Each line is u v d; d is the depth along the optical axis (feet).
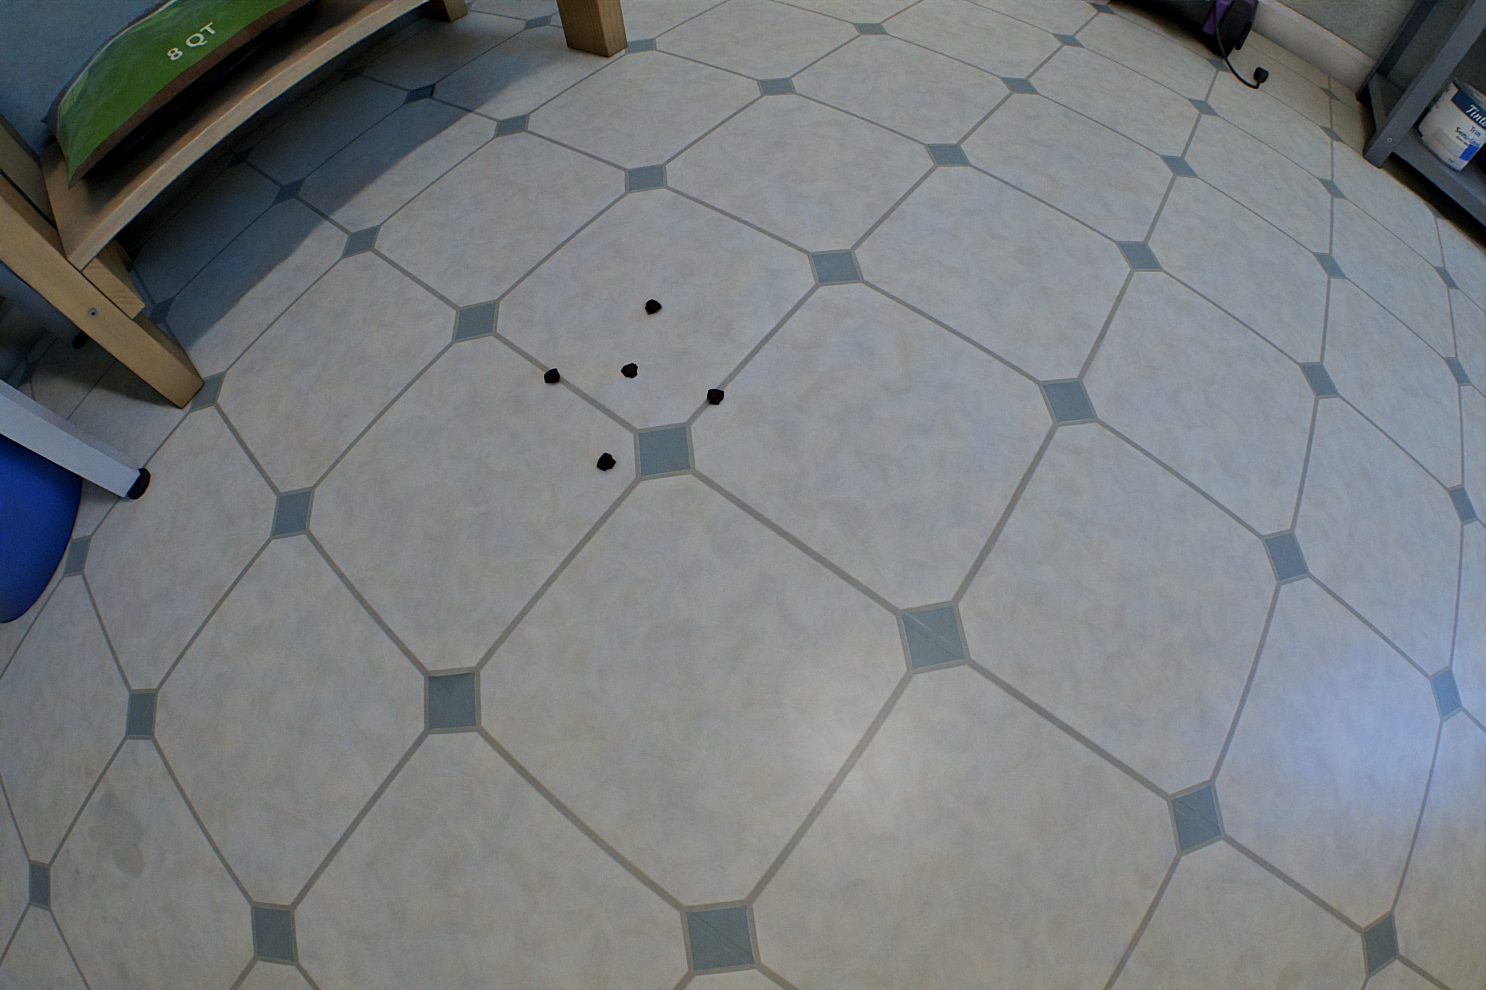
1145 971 0.949
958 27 2.348
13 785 1.039
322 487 1.421
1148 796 1.098
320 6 1.463
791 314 1.598
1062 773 1.130
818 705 1.204
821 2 2.439
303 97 2.362
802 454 1.429
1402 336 1.629
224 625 1.269
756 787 1.142
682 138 1.942
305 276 1.757
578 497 1.395
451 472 1.428
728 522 1.364
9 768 1.058
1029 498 1.376
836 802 1.127
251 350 1.635
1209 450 1.425
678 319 1.598
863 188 1.813
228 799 1.096
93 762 1.099
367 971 0.967
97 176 1.165
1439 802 1.001
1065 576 1.299
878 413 1.471
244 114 1.230
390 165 1.989
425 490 1.410
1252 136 2.102
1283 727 1.130
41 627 1.248
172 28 1.064
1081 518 1.354
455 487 1.411
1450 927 0.860
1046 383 1.506
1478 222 2.056
